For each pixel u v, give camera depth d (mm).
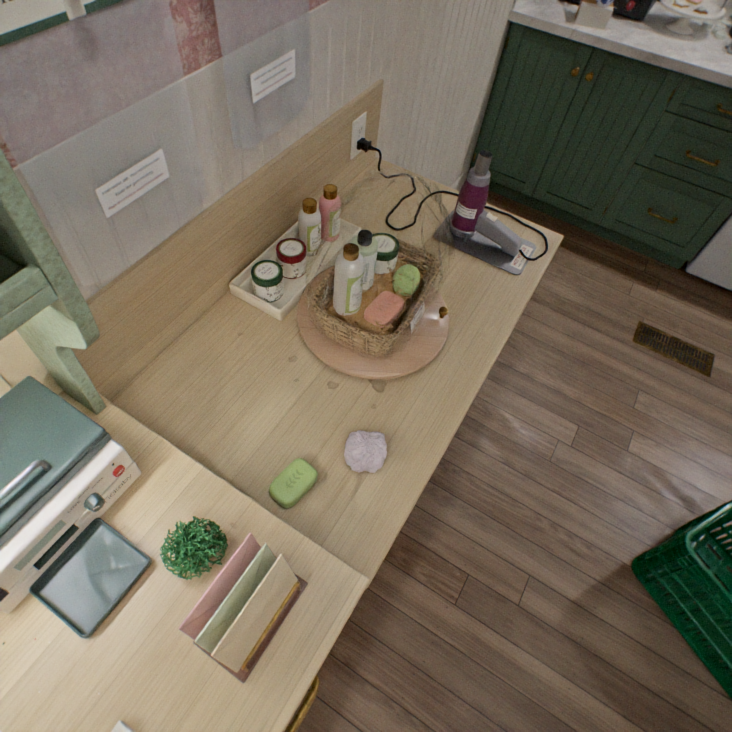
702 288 2498
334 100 1248
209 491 811
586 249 2612
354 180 1504
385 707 1401
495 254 1343
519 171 2615
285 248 1201
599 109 2213
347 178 1487
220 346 1115
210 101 894
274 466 959
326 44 1110
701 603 1458
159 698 646
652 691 1466
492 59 2208
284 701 653
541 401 2038
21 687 644
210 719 637
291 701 653
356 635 1502
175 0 743
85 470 710
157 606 708
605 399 2065
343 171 1443
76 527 725
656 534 1744
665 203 2330
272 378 1075
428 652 1488
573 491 1818
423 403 1063
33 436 698
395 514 920
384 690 1425
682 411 2055
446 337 1123
